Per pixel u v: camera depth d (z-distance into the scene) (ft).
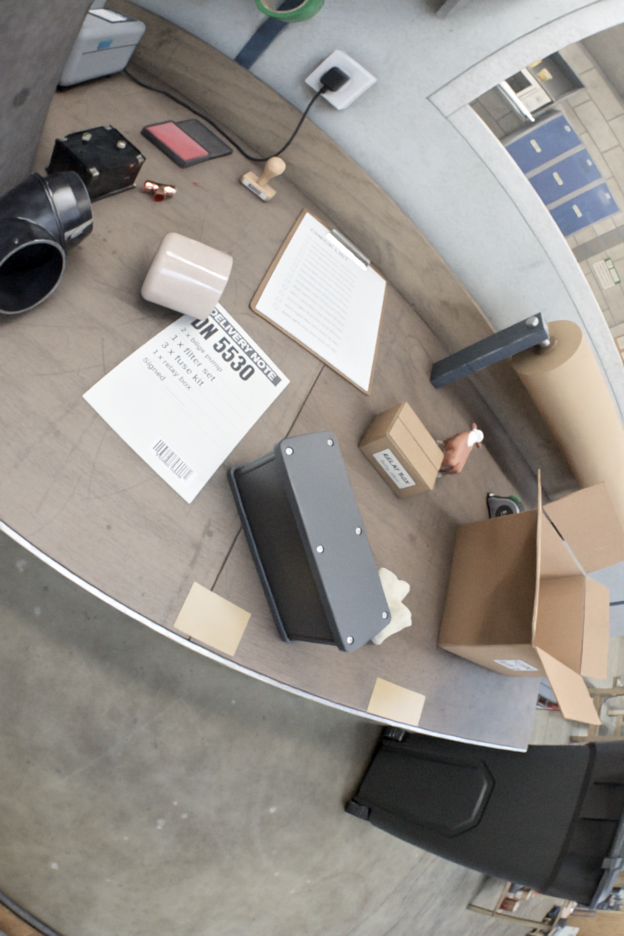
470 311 2.388
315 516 1.091
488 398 2.911
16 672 2.506
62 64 0.559
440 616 1.902
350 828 4.213
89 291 1.100
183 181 1.476
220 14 1.152
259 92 1.557
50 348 0.983
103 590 0.953
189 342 1.326
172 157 1.436
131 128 1.319
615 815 2.064
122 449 1.091
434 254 2.159
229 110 1.682
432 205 1.986
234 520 1.292
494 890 5.975
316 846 3.789
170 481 1.167
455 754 4.026
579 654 1.966
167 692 3.435
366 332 2.052
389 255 2.272
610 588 4.670
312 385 1.700
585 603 2.143
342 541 1.134
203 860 2.861
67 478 0.958
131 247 1.239
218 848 3.040
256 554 1.275
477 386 2.862
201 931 2.291
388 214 2.043
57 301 1.016
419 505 1.996
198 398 1.302
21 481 0.862
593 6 0.568
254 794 3.601
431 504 2.072
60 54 0.489
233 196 1.671
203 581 1.163
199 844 2.935
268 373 1.538
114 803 2.604
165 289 1.124
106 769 2.718
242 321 1.522
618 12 0.512
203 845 2.956
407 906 4.231
